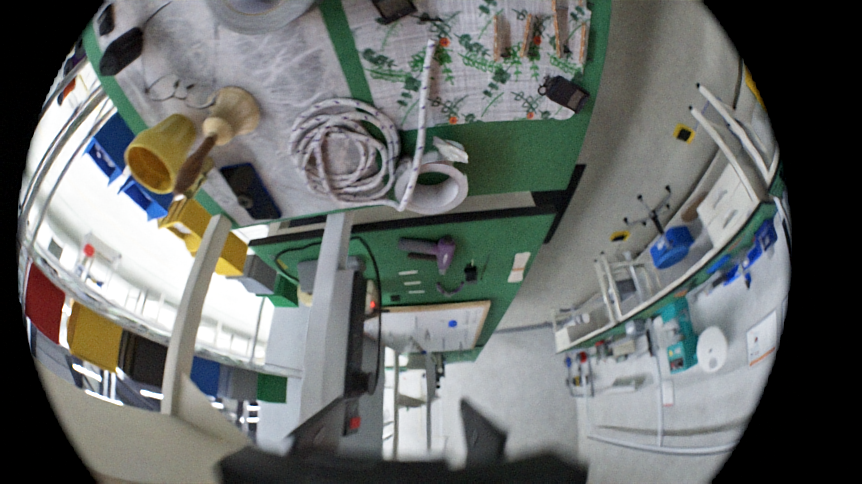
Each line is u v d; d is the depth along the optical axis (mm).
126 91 186
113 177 382
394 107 297
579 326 2936
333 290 418
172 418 243
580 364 3069
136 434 120
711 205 693
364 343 1536
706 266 750
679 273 1502
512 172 387
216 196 428
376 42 222
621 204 1481
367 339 1600
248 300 3436
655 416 1465
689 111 696
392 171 373
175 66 194
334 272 439
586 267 2380
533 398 3828
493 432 78
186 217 572
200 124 285
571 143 323
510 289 827
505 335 4571
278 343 1231
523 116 295
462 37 214
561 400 3659
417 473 51
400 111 302
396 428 1687
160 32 140
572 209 1577
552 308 3637
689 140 813
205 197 429
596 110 916
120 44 95
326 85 266
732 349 649
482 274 717
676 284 1048
